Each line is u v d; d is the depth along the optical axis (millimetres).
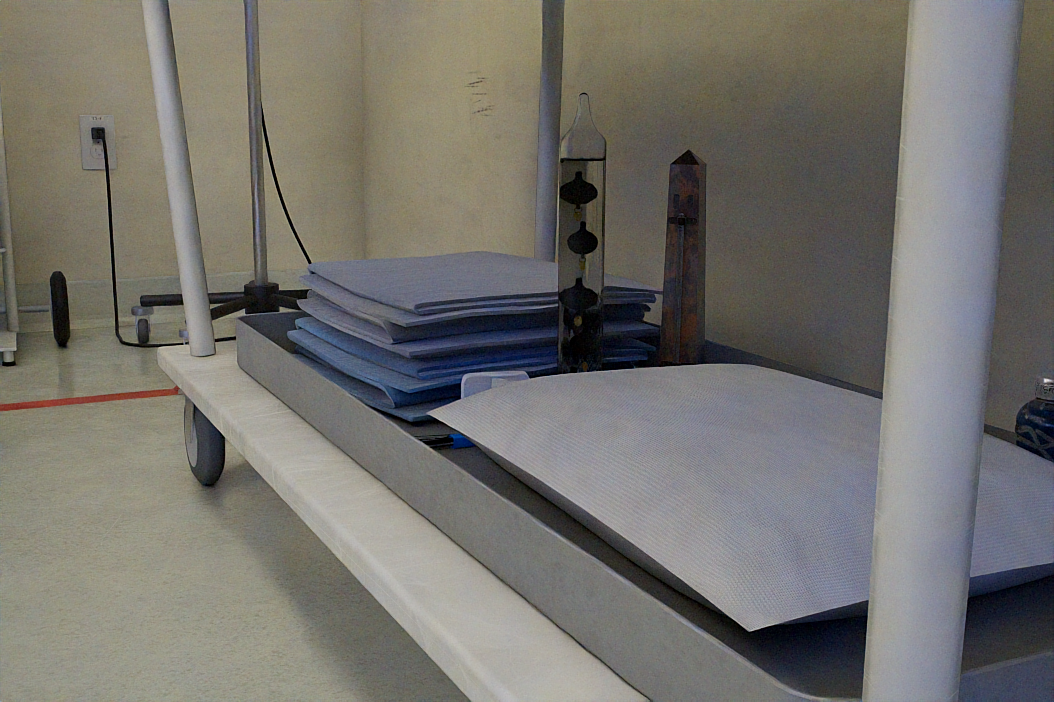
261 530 1435
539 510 959
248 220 2838
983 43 353
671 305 1246
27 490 1578
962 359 382
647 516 773
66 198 2658
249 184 2824
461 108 2385
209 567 1321
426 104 2545
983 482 768
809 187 1473
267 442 1161
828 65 1425
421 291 1255
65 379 2205
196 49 2720
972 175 365
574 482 859
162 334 2633
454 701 1029
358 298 1300
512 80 2174
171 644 1134
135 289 2753
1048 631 743
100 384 2167
